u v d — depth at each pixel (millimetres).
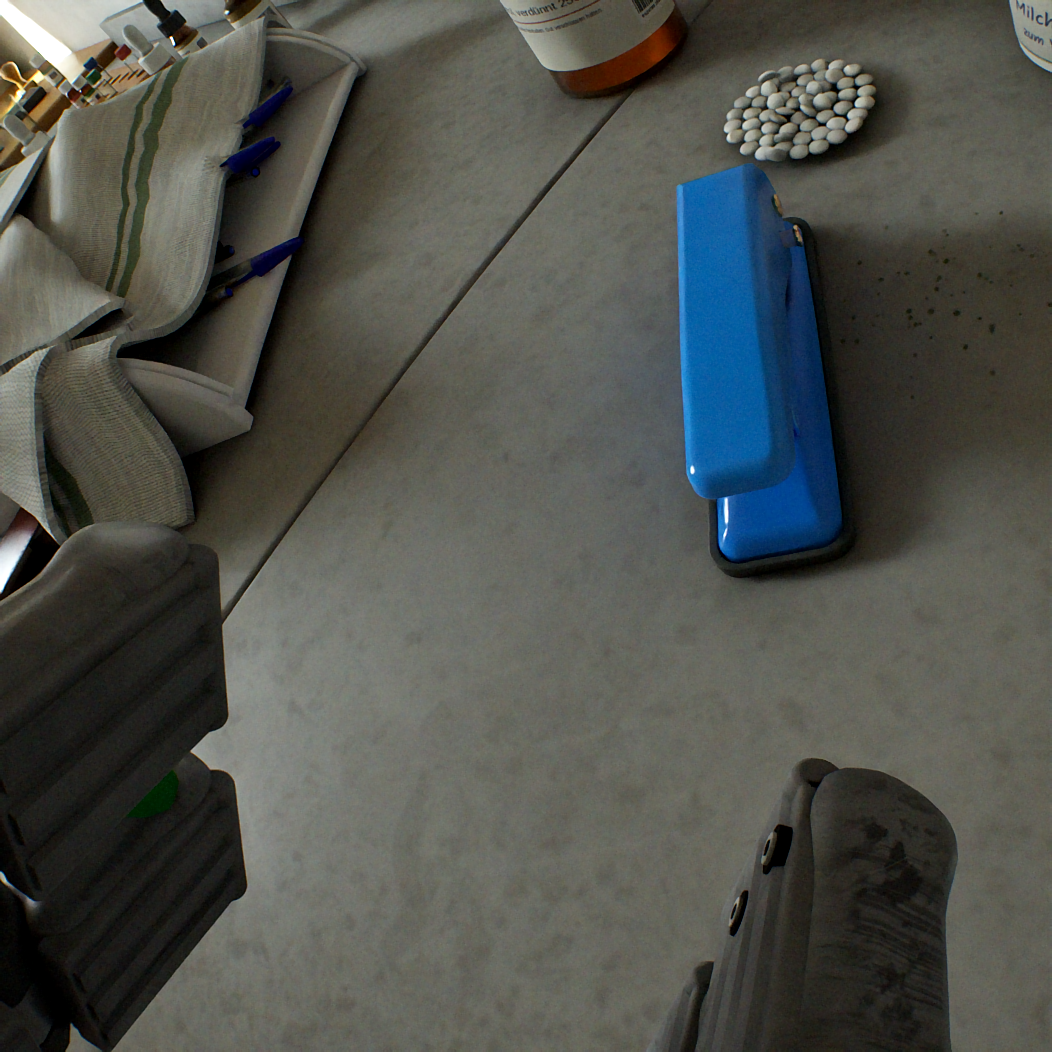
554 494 243
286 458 312
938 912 51
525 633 224
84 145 424
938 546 183
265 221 400
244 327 354
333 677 248
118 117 431
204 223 379
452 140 377
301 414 321
